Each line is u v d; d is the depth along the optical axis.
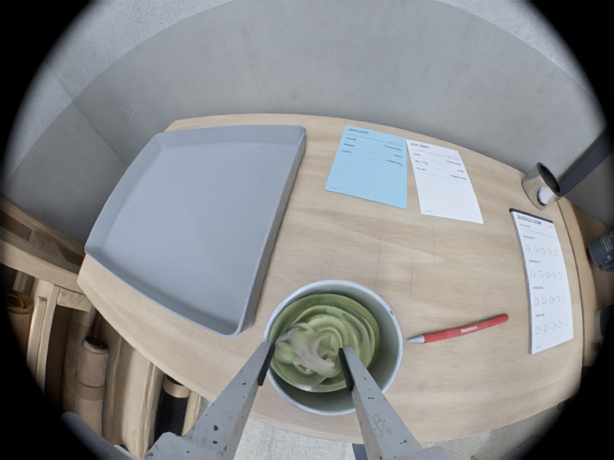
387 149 0.263
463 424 0.093
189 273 0.189
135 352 0.414
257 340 0.160
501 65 0.130
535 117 0.155
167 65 0.248
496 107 0.189
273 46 0.221
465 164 0.249
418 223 0.206
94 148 0.464
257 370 0.065
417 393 0.123
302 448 0.605
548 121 0.142
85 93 0.270
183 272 0.190
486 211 0.207
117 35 0.150
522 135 0.197
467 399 0.108
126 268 0.193
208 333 0.162
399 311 0.164
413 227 0.204
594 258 0.114
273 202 0.225
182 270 0.191
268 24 0.187
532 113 0.154
